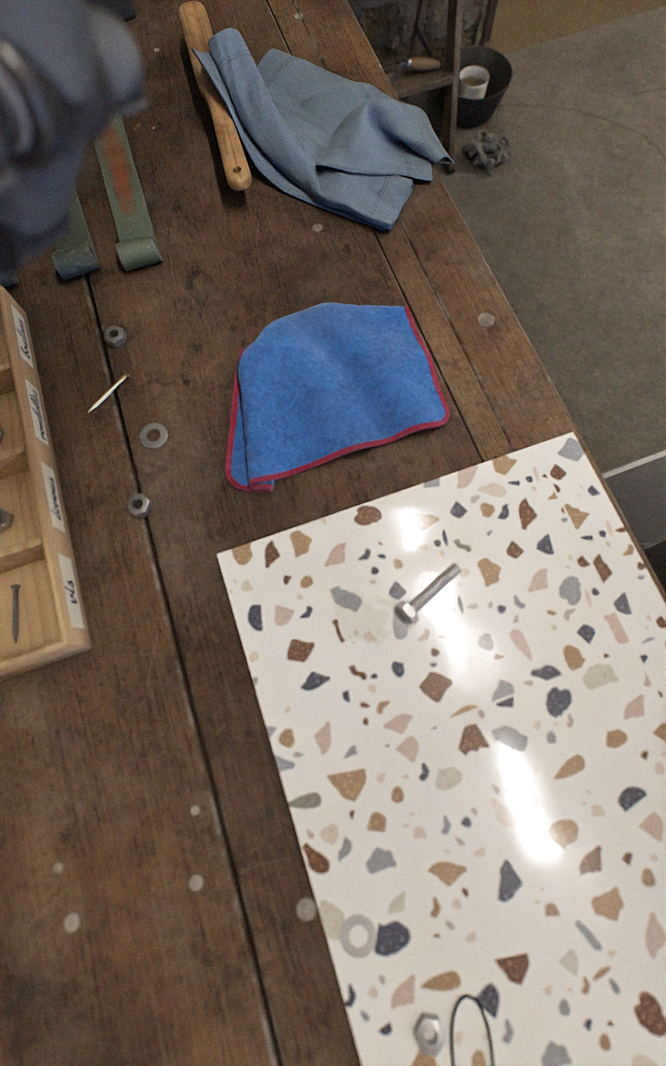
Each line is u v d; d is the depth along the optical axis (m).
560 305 1.515
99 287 0.477
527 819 0.338
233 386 0.442
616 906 0.322
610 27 1.855
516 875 0.328
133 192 0.505
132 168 0.514
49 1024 0.314
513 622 0.376
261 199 0.504
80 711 0.366
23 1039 0.312
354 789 0.345
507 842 0.334
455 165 1.686
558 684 0.362
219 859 0.337
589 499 0.402
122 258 0.463
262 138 0.493
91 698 0.369
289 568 0.392
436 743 0.353
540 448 0.416
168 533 0.404
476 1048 0.303
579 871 0.328
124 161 0.516
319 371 0.423
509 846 0.333
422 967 0.315
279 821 0.343
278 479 0.416
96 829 0.344
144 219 0.494
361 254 0.481
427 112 1.758
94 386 0.445
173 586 0.392
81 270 0.470
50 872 0.337
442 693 0.362
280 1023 0.311
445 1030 0.306
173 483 0.417
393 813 0.341
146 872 0.336
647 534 1.012
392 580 0.387
